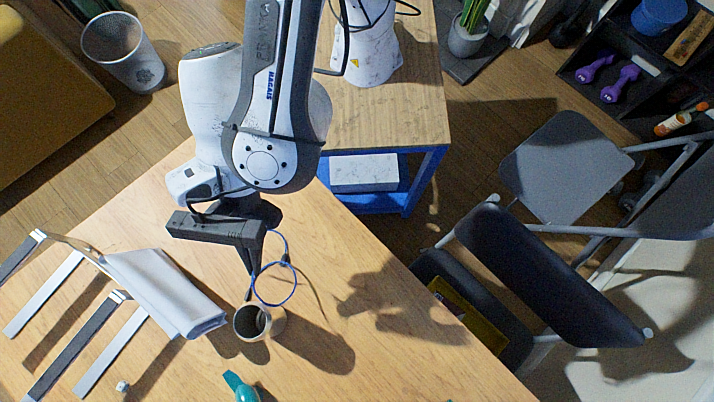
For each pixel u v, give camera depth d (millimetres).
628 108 1625
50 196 1628
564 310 781
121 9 1771
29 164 1523
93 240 809
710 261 1030
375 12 714
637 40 1404
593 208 1599
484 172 1646
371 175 1378
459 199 1613
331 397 722
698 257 1087
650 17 1348
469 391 724
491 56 1773
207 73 393
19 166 1498
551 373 1211
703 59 1376
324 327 757
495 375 731
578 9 1625
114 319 764
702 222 734
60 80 1369
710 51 1260
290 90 325
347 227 813
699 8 1437
